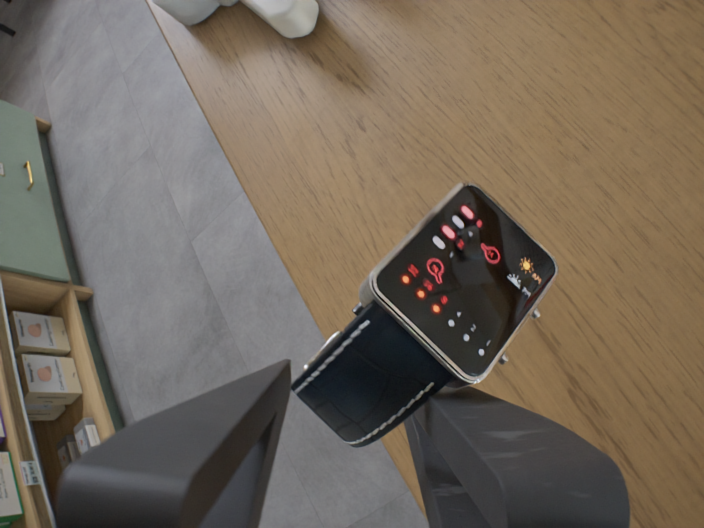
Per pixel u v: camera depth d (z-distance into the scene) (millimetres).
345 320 297
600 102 253
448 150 289
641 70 246
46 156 2026
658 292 223
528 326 248
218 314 1397
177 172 1607
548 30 275
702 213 220
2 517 1014
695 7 237
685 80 234
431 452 115
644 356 220
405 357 106
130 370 1523
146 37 1888
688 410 207
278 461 1212
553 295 246
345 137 325
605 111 251
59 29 2319
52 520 1052
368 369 109
